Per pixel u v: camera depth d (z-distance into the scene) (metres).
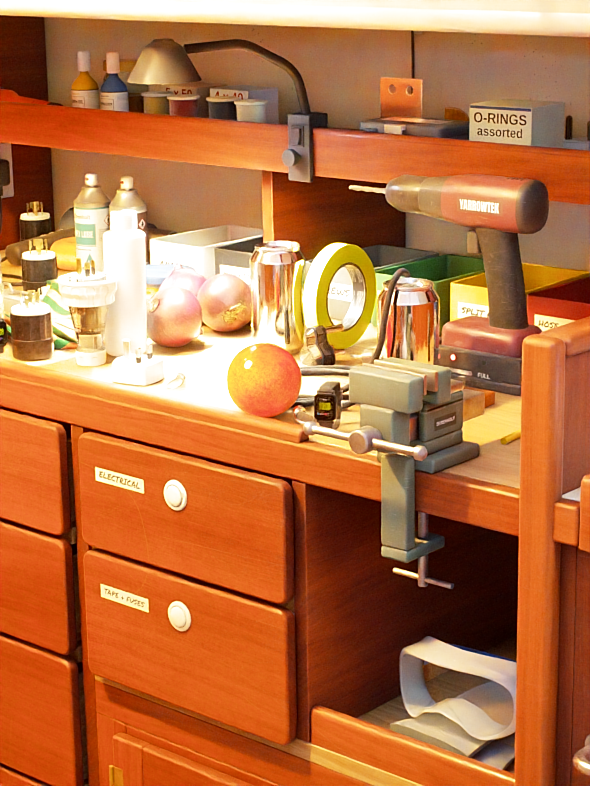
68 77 2.839
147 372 2.009
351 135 2.176
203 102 2.534
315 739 1.856
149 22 2.726
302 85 2.204
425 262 2.339
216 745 1.959
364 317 2.188
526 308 1.976
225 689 1.905
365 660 1.914
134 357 2.049
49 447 2.017
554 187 2.000
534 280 2.297
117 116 2.438
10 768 2.206
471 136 2.130
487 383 1.965
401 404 1.634
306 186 2.355
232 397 1.861
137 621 1.977
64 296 2.079
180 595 1.922
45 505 2.043
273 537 1.811
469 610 2.048
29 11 2.152
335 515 1.835
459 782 1.737
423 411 1.674
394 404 1.640
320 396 1.807
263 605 1.845
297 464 1.789
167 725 2.006
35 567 2.078
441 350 1.998
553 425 1.515
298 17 1.877
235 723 1.905
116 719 2.065
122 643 2.002
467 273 2.356
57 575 2.054
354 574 1.875
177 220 2.780
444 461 1.687
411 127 2.174
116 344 2.132
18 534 2.087
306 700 1.852
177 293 2.156
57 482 2.020
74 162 2.871
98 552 2.005
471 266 2.350
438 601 1.999
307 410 1.902
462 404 1.715
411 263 2.318
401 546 1.699
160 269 2.377
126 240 2.101
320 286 2.106
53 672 2.096
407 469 1.677
